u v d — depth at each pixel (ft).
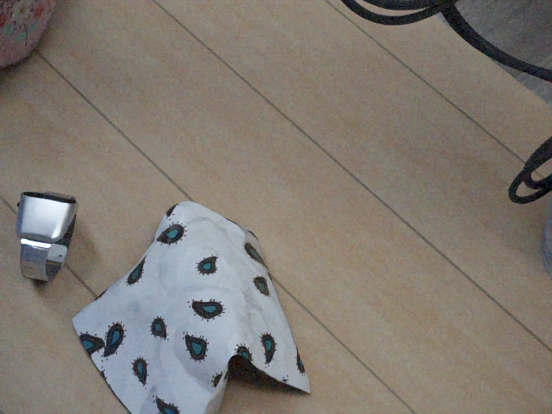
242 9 4.005
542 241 3.534
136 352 3.316
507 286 3.508
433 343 3.426
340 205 3.644
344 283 3.519
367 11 2.658
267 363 3.225
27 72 3.892
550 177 3.457
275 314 3.320
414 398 3.347
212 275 3.293
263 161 3.721
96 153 3.742
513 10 7.250
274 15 3.991
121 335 3.357
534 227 3.600
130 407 3.320
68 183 3.691
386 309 3.478
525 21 7.210
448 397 3.348
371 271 3.537
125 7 4.014
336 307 3.482
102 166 3.719
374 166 3.708
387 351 3.415
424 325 3.452
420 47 3.922
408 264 3.546
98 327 3.403
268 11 4.000
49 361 3.412
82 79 3.877
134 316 3.343
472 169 3.699
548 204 3.637
